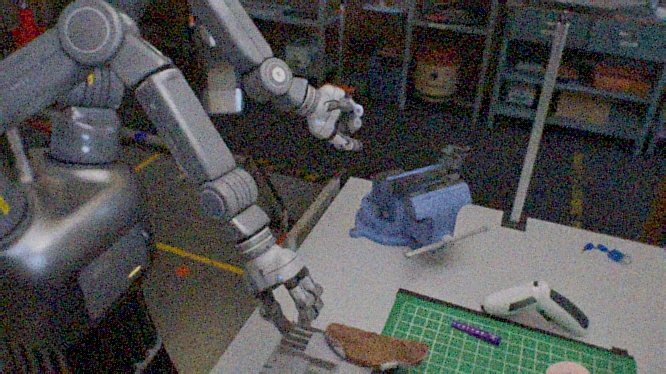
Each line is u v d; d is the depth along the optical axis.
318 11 4.026
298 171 3.008
